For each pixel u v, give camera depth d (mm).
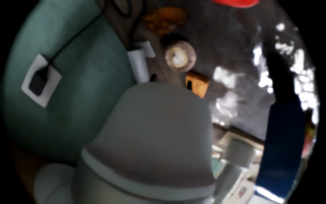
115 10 98
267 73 55
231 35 61
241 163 168
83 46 128
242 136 185
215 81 139
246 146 186
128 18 112
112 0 74
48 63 69
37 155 64
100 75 195
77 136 188
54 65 91
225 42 74
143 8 80
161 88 51
